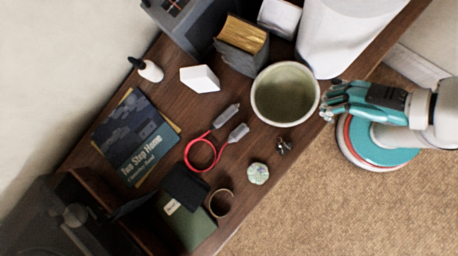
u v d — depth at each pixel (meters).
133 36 0.510
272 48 0.493
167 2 0.381
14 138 0.445
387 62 1.167
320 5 0.260
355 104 0.241
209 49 0.505
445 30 0.829
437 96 0.201
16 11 0.320
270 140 0.478
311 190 1.203
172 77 0.532
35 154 0.511
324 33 0.299
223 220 0.482
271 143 0.477
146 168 0.518
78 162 0.562
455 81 0.198
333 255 1.156
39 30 0.357
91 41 0.437
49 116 0.474
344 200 1.169
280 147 0.457
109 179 0.542
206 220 0.480
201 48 0.475
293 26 0.459
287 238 1.205
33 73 0.392
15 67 0.365
